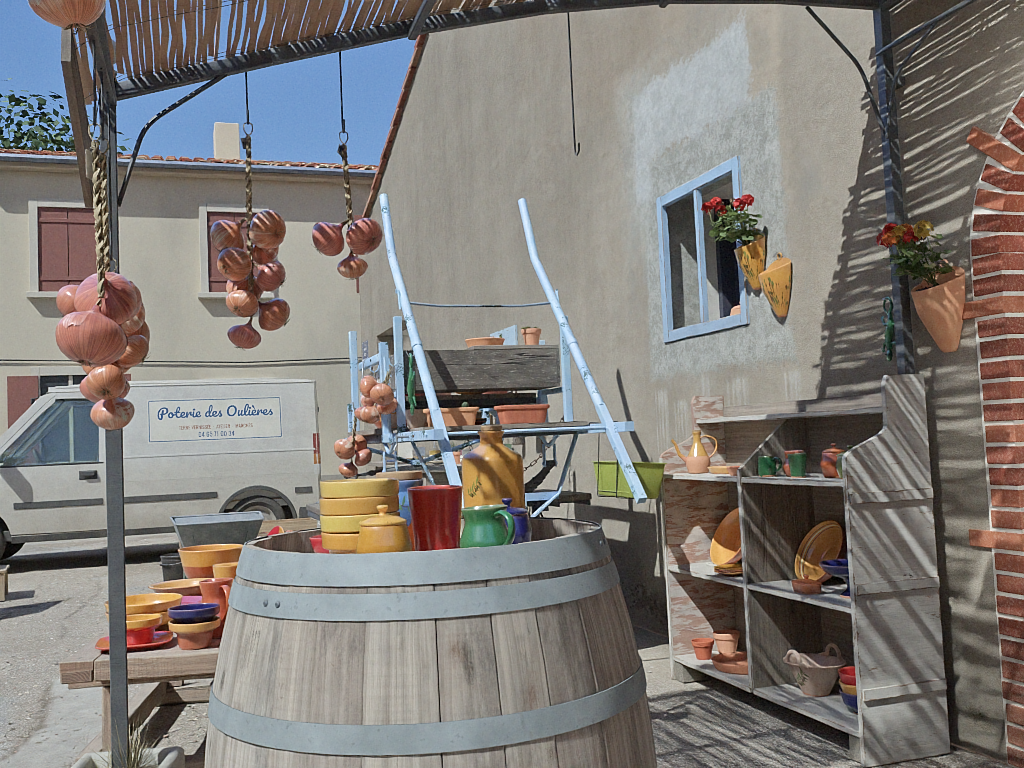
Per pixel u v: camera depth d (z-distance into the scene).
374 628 1.355
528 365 4.708
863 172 3.622
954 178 3.201
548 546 1.456
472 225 8.370
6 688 4.678
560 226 6.468
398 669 1.336
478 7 2.976
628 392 5.549
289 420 10.308
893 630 3.139
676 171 4.964
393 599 1.362
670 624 4.278
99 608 7.014
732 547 4.266
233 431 10.114
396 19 2.868
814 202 3.903
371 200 12.490
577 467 6.284
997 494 3.044
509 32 7.350
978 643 3.149
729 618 4.368
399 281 4.610
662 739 3.453
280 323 2.705
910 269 3.233
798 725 3.551
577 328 6.233
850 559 3.118
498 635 1.369
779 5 4.097
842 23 3.716
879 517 3.154
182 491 9.877
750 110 4.319
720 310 5.215
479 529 1.514
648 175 5.257
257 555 1.497
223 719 1.454
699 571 4.075
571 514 6.398
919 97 3.343
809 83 3.916
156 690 4.022
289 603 1.409
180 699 4.215
